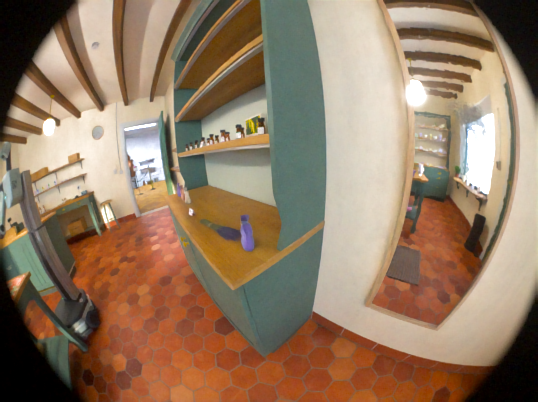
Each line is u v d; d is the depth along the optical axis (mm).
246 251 482
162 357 518
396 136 366
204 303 1058
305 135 452
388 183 427
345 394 336
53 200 1063
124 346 455
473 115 144
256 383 478
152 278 1240
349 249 594
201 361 577
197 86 1077
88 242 1617
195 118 1156
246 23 423
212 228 622
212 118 1081
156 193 4851
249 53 348
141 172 6884
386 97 344
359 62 351
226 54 683
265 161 787
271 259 444
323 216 635
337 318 730
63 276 365
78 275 854
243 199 970
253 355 666
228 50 642
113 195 2321
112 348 375
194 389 370
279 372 549
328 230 650
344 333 713
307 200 522
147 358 461
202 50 571
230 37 518
